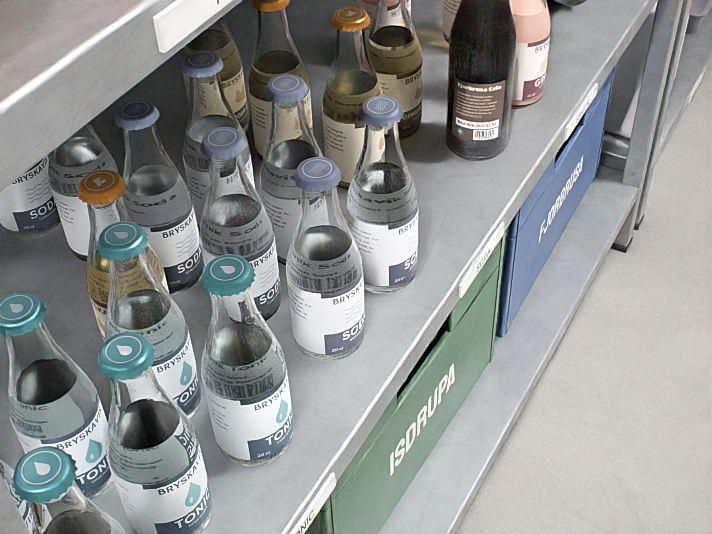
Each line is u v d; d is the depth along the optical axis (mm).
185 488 595
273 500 658
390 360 744
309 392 724
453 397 1174
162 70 1052
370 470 989
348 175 875
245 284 575
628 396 1415
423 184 897
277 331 770
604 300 1556
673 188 1753
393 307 785
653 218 1696
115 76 341
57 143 326
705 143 1846
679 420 1381
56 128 323
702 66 1786
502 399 1243
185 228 763
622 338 1497
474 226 853
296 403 717
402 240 755
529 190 918
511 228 1167
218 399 627
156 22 349
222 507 655
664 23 1343
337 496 929
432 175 906
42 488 472
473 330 1149
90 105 334
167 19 352
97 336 772
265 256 730
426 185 896
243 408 627
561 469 1328
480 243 837
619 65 1541
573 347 1487
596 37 1074
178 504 600
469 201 877
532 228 1252
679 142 1851
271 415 642
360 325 733
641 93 1430
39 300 567
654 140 1546
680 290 1567
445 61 1047
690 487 1300
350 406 714
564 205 1394
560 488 1307
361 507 1006
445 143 941
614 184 1547
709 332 1500
